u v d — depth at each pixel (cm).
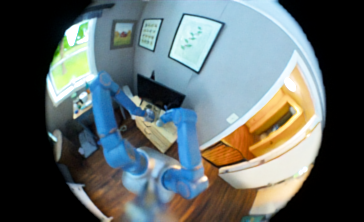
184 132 33.4
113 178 67.2
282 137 116.9
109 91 29.1
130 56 109.9
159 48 81.0
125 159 22.0
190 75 77.7
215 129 91.4
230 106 69.3
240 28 33.4
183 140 32.6
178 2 38.4
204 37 52.0
